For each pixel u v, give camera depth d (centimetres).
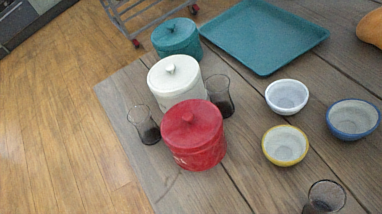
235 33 68.5
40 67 268.2
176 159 60.0
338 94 50.1
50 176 198.4
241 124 58.7
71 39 262.9
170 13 184.8
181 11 203.0
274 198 50.2
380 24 46.0
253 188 52.8
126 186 165.1
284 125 49.3
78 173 186.6
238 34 67.9
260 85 59.6
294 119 53.1
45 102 237.3
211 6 189.7
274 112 55.8
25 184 208.4
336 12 56.6
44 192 195.4
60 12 302.8
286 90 54.1
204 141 50.8
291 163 46.7
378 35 46.8
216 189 56.5
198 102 54.5
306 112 52.3
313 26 56.4
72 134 204.0
